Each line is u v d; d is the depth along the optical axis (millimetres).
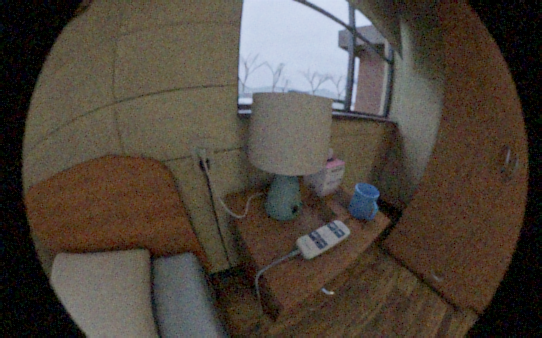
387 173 1301
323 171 496
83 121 168
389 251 867
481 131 222
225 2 243
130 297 144
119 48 159
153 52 228
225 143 454
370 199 385
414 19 487
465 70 201
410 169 1063
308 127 266
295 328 488
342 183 960
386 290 601
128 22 130
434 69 595
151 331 107
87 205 181
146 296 184
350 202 460
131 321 91
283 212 412
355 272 786
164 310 202
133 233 293
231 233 630
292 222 420
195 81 329
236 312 560
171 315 197
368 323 433
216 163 465
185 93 330
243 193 537
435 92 674
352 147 844
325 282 251
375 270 767
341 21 542
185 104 343
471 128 282
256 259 306
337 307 581
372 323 424
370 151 1017
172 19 204
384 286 634
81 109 150
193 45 277
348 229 365
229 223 599
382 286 638
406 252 698
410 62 774
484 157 224
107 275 145
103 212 220
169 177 310
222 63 342
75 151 169
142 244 320
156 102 296
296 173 300
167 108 320
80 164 152
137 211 286
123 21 116
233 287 705
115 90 209
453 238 388
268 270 281
